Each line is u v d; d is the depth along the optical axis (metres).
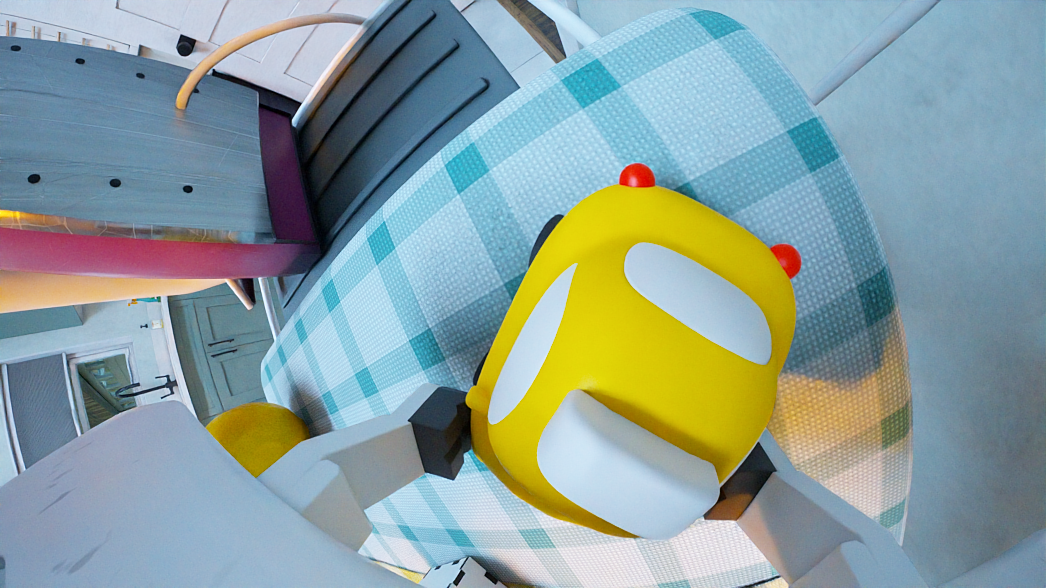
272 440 0.110
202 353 1.028
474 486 0.097
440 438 0.053
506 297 0.080
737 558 0.061
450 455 0.056
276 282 0.169
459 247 0.083
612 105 0.061
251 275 0.112
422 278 0.090
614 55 0.058
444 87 0.096
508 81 0.086
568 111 0.066
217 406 1.004
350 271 0.105
